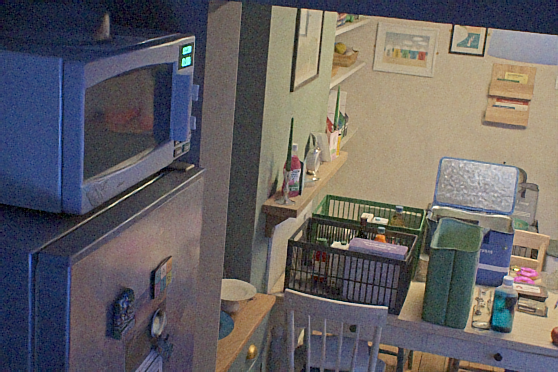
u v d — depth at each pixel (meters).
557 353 3.380
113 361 1.364
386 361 4.748
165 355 1.581
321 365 3.470
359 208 4.309
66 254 1.168
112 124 1.392
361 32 5.824
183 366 1.728
